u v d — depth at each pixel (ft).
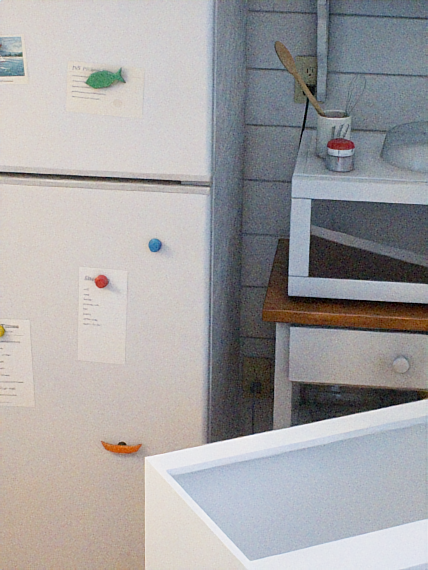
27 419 11.601
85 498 11.780
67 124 10.772
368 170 11.930
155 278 11.099
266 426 14.139
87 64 10.606
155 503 10.033
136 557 11.911
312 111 13.079
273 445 10.258
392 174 11.853
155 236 10.988
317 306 12.030
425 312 11.957
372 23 12.768
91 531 11.874
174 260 11.036
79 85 10.663
